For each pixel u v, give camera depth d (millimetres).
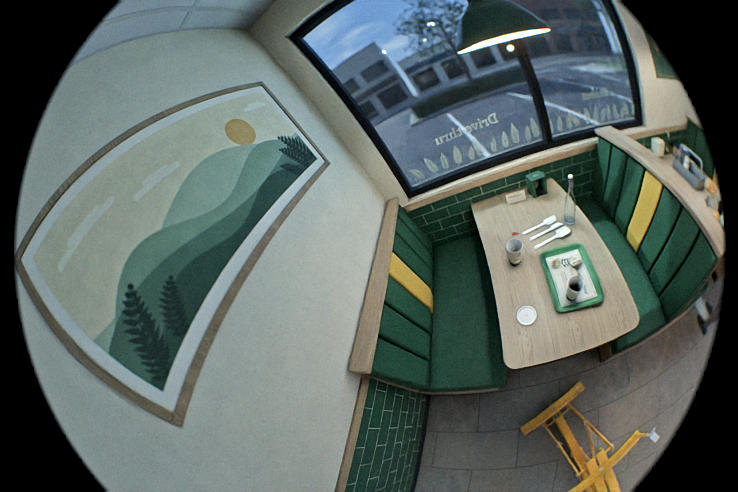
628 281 499
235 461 260
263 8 473
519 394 910
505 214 1114
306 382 568
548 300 657
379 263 1054
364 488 505
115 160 190
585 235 662
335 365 696
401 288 1078
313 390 576
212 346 374
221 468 216
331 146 1090
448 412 1119
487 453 736
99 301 146
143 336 228
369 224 1212
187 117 385
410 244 1356
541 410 728
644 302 356
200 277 399
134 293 236
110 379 108
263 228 607
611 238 698
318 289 747
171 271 333
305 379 570
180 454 158
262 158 653
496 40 359
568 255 688
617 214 645
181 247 368
